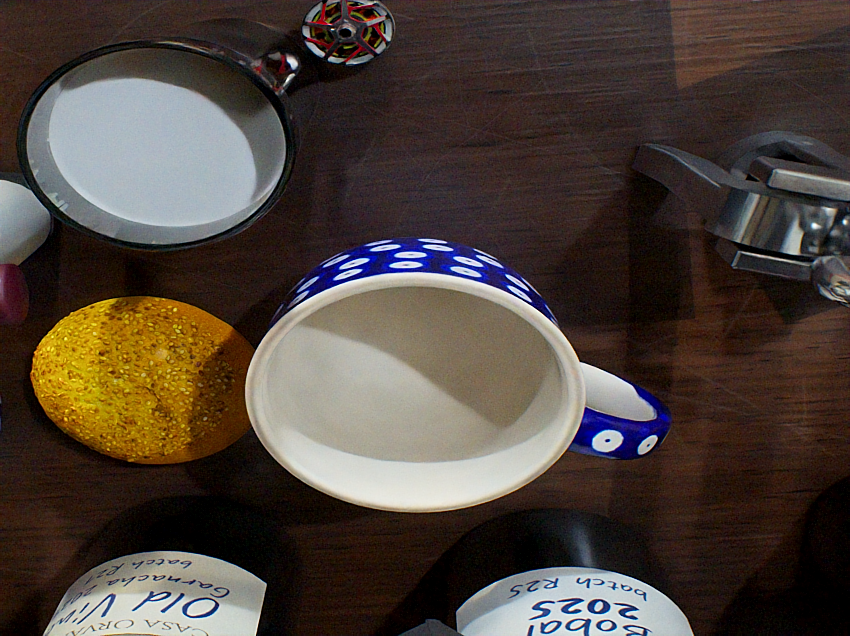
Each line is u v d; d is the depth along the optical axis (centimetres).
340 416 45.3
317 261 48.2
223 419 47.3
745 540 49.6
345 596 52.1
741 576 50.1
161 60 34.6
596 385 44.6
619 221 46.6
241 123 34.9
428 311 47.5
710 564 50.0
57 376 47.2
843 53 44.2
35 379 48.3
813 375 47.5
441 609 51.8
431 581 51.5
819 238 36.0
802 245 35.9
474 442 43.4
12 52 47.1
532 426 41.4
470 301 47.3
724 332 47.4
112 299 48.3
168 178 35.5
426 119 46.3
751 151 44.0
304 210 47.7
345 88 46.3
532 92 45.6
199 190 35.5
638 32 44.7
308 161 47.2
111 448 47.8
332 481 40.4
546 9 44.8
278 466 50.7
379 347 48.1
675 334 47.6
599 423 39.8
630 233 46.7
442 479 41.3
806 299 46.7
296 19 45.8
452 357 47.9
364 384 47.7
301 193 47.5
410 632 22.1
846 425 47.9
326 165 47.1
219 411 46.9
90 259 49.1
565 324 47.9
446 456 43.0
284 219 47.9
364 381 47.8
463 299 47.3
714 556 49.9
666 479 49.2
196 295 49.1
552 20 44.9
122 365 46.3
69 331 47.5
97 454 51.4
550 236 47.0
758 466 48.7
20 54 47.1
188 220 35.8
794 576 49.8
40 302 49.8
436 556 51.1
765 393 47.9
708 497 49.3
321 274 41.5
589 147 46.0
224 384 46.8
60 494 52.1
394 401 47.2
